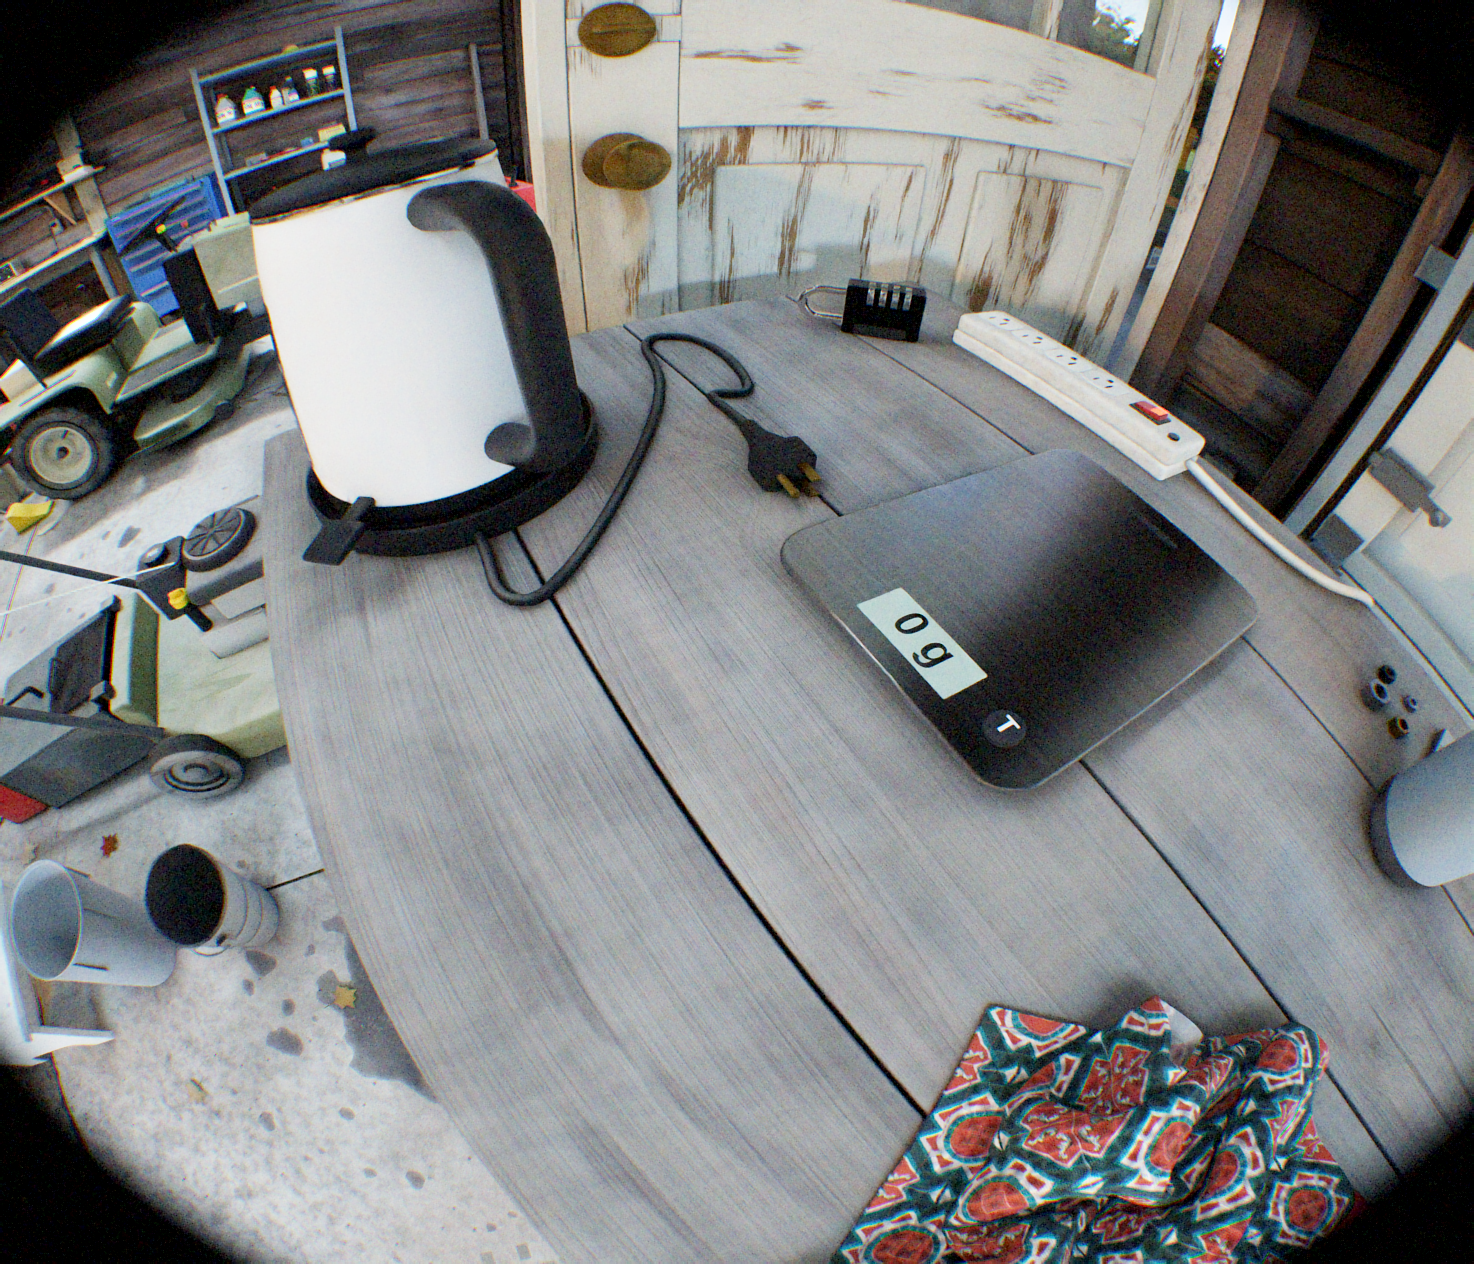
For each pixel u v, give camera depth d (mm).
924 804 253
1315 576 334
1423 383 519
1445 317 393
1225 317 831
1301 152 505
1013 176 601
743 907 224
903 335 484
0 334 985
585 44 312
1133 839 241
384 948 199
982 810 251
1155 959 206
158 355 1555
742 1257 126
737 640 300
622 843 238
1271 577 346
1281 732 274
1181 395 1005
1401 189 414
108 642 980
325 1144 571
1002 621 290
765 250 592
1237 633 293
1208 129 550
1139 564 319
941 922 221
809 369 451
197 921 733
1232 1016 183
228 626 929
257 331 1753
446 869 224
